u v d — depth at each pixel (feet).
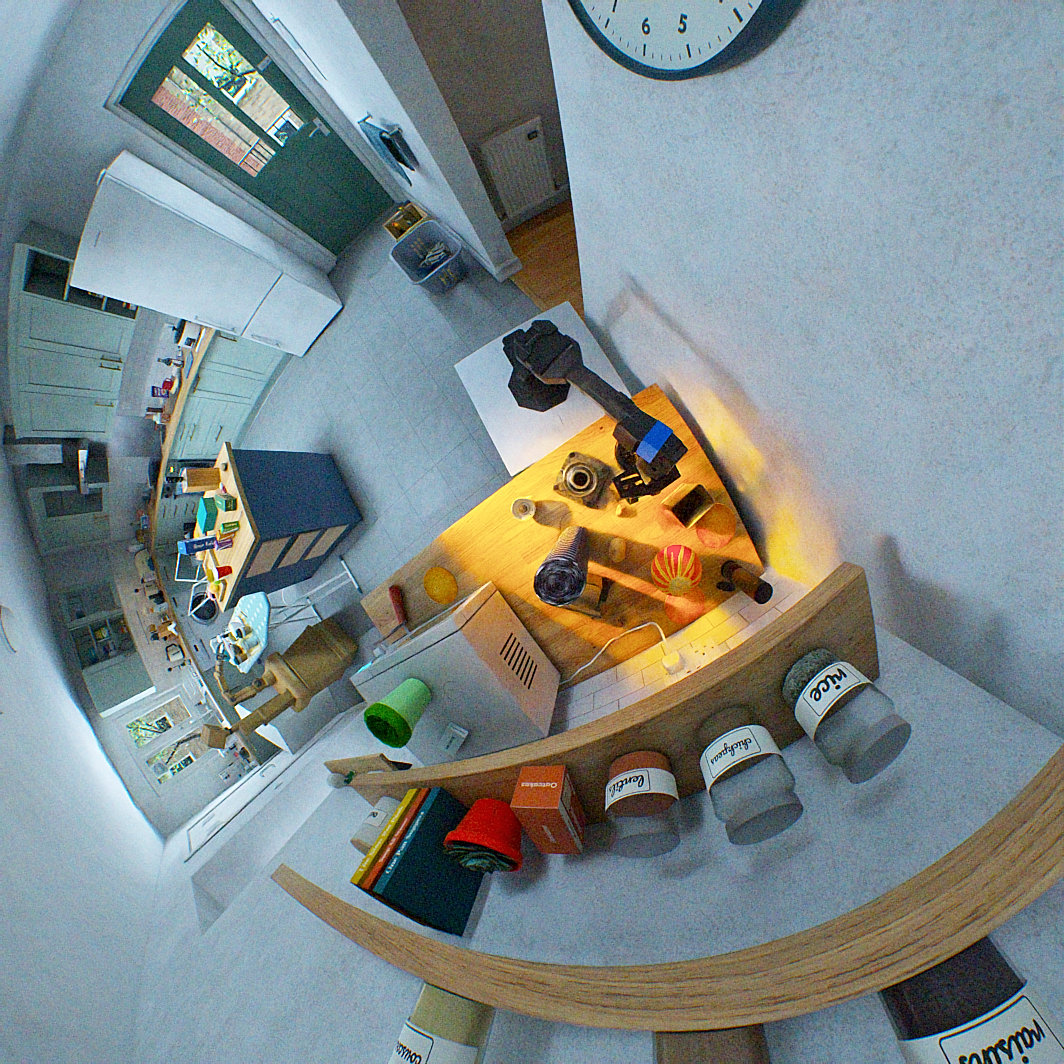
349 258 5.478
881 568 0.858
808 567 1.629
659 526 2.413
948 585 0.464
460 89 1.353
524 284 4.939
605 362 2.860
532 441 3.131
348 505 6.145
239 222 2.404
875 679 0.773
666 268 1.157
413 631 2.792
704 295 1.084
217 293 2.725
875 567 0.903
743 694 0.916
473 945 0.580
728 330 1.127
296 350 5.689
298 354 5.856
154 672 4.812
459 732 1.992
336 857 1.410
